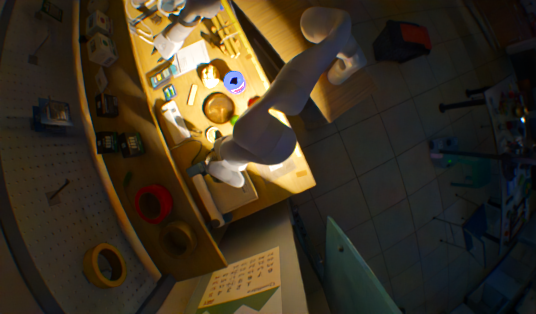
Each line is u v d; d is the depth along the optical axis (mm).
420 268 2053
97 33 406
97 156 535
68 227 309
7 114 182
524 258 1616
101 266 355
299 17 1033
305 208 1952
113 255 366
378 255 2015
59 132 344
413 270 2052
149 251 564
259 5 1022
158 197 499
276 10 1027
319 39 430
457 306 2179
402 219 1981
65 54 402
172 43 612
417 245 2018
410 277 2061
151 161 538
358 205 1957
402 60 1742
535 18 754
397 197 1958
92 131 540
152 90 1002
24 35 202
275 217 1168
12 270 124
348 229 1979
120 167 539
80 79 514
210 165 452
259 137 317
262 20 1033
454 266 2077
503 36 1524
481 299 2068
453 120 1890
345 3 1766
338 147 1904
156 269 588
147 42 972
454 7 1739
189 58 989
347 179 1932
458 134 1905
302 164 1048
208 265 568
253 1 1019
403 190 1952
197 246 562
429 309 2144
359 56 740
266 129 317
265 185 1055
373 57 1826
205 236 559
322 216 1961
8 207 152
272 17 1031
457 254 2058
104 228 425
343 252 701
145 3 929
